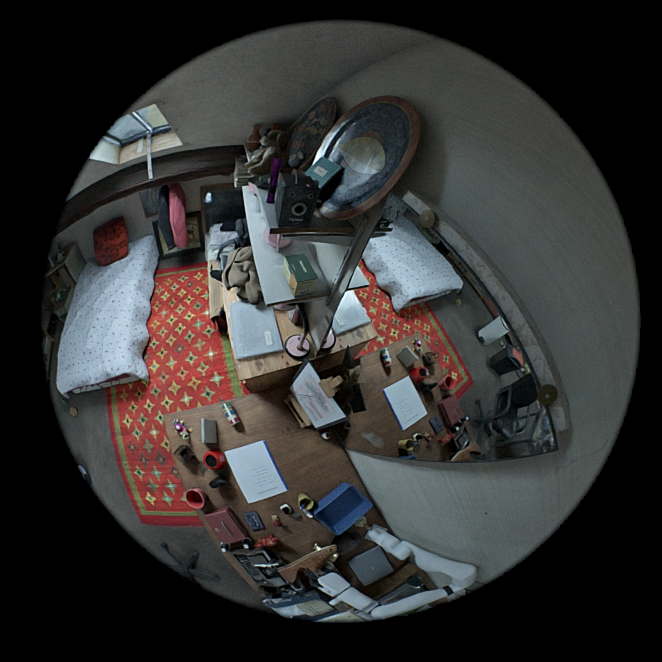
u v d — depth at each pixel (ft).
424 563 0.901
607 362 0.234
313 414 2.798
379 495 2.429
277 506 2.161
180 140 1.851
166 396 4.027
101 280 3.288
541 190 0.407
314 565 0.964
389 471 2.033
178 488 2.665
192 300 6.028
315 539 1.910
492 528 0.633
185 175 3.336
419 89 0.602
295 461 2.765
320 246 2.411
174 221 4.122
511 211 0.600
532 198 0.470
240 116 1.756
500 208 0.646
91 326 2.459
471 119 0.501
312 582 0.684
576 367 0.413
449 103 0.530
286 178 1.130
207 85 0.618
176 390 4.283
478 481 0.913
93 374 2.097
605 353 0.251
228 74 0.571
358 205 1.246
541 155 0.304
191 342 5.265
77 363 1.752
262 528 1.793
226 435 2.596
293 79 0.982
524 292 0.660
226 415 2.675
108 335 2.790
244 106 1.451
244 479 2.263
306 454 2.900
